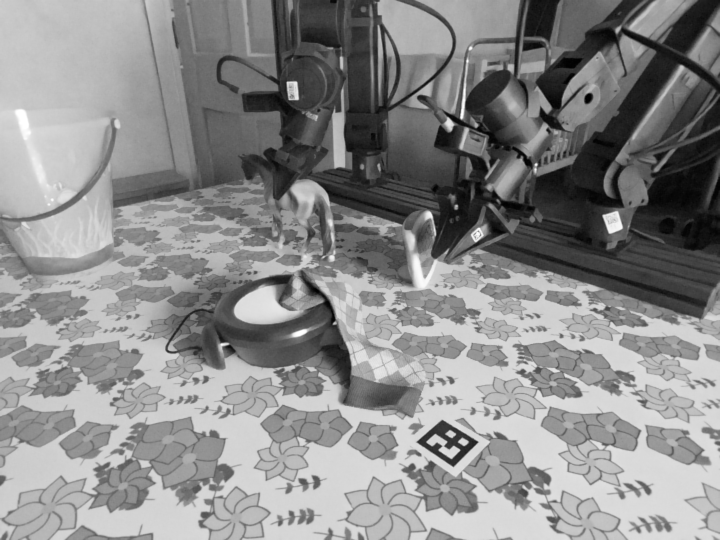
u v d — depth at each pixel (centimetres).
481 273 72.4
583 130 311.4
